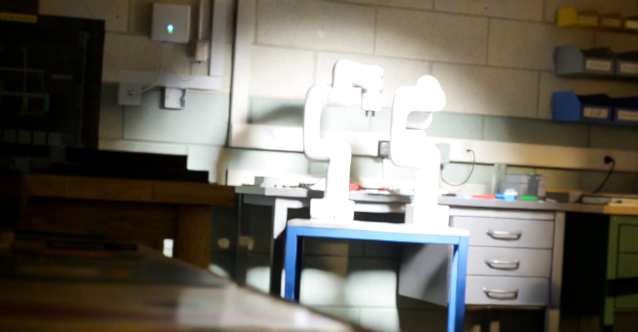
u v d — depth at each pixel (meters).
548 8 5.312
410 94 4.180
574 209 4.682
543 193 4.950
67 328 0.789
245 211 4.856
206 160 4.872
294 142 4.920
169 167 2.311
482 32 5.221
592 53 5.296
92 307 0.904
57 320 0.810
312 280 5.007
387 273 5.104
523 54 5.279
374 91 4.431
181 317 0.871
